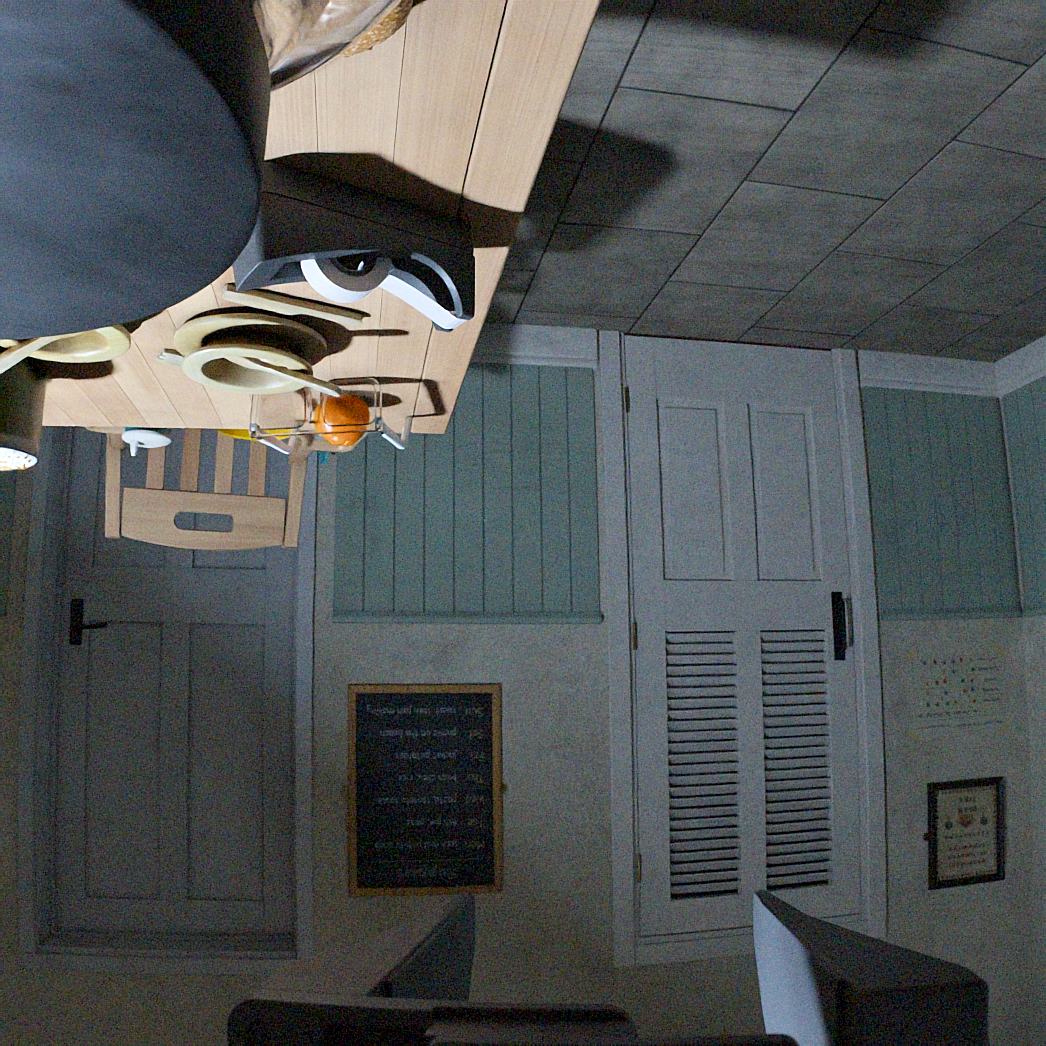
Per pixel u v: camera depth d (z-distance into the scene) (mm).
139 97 112
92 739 2838
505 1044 113
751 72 1783
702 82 1823
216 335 769
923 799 3103
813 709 3109
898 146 2025
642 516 3109
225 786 2887
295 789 2749
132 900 2756
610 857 2887
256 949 2675
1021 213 2297
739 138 2025
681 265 2689
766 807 3018
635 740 2966
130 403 975
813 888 2982
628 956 2821
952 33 1614
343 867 2744
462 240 600
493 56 441
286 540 1936
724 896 2927
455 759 2855
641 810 2933
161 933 2753
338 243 545
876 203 2293
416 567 2941
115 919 2735
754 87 1833
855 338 3247
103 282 167
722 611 3099
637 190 2266
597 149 2081
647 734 2981
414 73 450
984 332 3150
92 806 2800
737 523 3164
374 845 2766
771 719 3067
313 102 471
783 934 170
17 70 104
